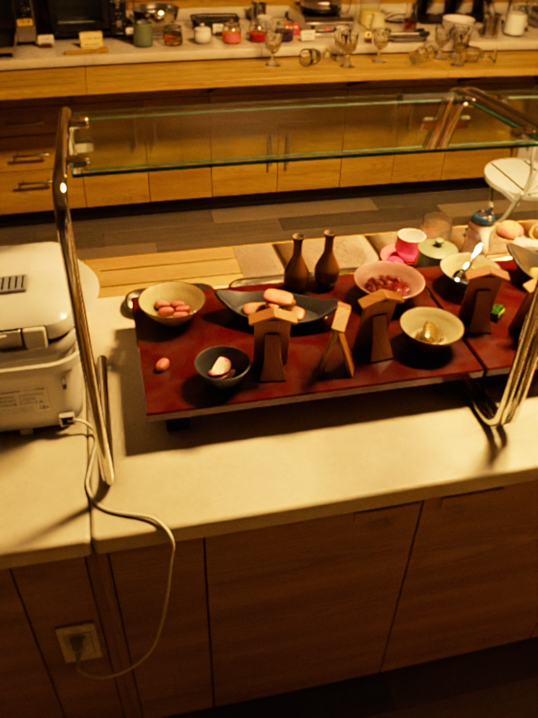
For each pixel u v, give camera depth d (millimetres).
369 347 1364
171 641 1354
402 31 3399
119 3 3227
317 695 1691
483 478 1207
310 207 3812
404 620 1506
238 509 1136
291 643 1459
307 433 1279
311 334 1395
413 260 1834
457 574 1436
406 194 3972
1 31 3239
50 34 3371
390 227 3646
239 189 3669
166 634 1335
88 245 3435
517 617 1621
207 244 3463
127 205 3649
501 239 1989
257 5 3564
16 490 1157
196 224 3629
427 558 1371
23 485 1166
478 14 3889
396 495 1181
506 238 1995
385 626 1503
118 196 3545
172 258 1868
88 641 1280
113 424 1287
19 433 1263
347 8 3799
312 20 3426
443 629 1573
